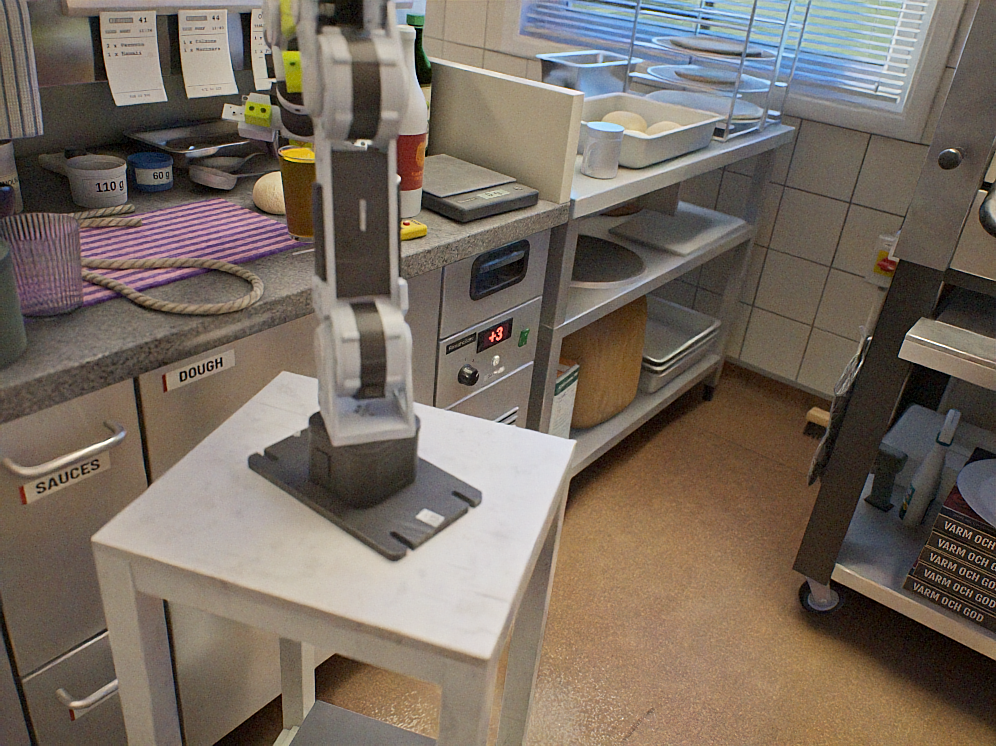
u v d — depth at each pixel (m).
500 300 1.492
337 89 0.660
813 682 1.721
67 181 1.345
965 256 1.389
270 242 1.185
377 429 0.767
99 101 1.502
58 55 1.084
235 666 1.281
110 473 0.969
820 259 2.532
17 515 0.894
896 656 1.807
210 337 0.979
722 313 2.568
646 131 1.946
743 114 2.128
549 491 0.853
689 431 2.540
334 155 0.708
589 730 1.568
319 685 1.599
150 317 0.960
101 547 0.732
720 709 1.639
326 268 0.736
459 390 1.495
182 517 0.765
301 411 0.940
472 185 1.417
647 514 2.161
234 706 1.316
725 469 2.377
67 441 0.909
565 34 2.806
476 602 0.706
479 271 1.402
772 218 2.583
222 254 1.130
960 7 2.093
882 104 2.364
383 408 0.800
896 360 1.534
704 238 2.236
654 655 1.744
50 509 0.924
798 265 2.580
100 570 0.747
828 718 1.644
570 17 2.881
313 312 1.098
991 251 1.363
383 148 0.739
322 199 0.717
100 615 1.035
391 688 1.609
